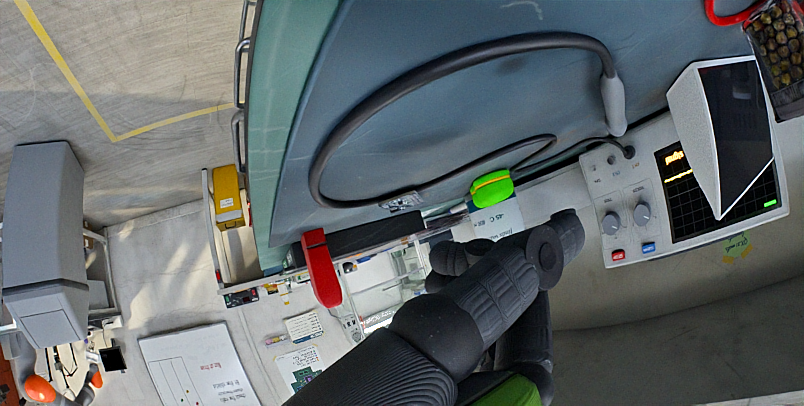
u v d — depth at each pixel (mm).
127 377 723
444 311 51
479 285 57
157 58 438
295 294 2026
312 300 2094
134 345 906
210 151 1203
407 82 52
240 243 1857
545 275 64
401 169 129
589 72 71
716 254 230
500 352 64
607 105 83
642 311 399
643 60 62
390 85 53
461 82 64
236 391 1416
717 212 67
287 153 69
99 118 364
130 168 762
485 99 78
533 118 111
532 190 580
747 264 153
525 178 409
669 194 187
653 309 372
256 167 72
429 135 96
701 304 255
